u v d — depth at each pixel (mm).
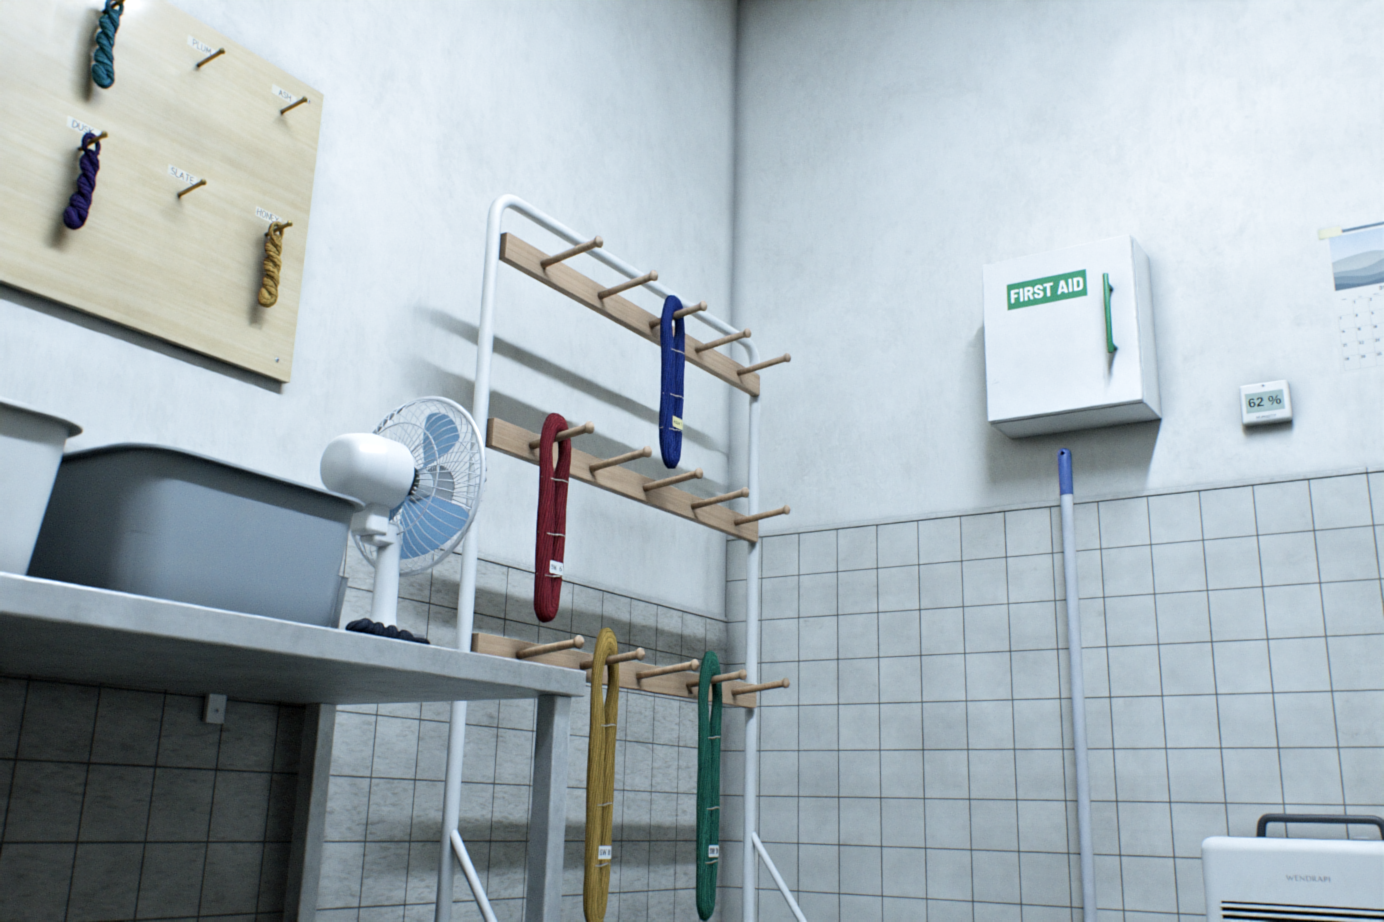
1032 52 3039
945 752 2729
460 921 2237
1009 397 2698
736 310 3324
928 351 2993
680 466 3029
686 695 2536
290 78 2147
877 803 2783
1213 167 2733
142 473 1324
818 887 2808
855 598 2932
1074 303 2671
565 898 2476
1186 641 2522
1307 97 2662
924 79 3186
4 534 1189
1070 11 3011
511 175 2638
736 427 3234
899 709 2808
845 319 3138
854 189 3218
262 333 2029
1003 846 2615
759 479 3158
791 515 3084
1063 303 2684
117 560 1310
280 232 2052
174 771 1813
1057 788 2586
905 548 2895
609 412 2818
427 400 1905
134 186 1869
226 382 1981
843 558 2973
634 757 2719
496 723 2378
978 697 2720
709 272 3261
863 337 3098
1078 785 2479
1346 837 2293
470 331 2469
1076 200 2885
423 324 2363
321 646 1396
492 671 1618
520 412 2563
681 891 2798
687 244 3189
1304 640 2409
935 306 3012
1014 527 2769
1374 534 2389
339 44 2277
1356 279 2521
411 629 2230
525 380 2589
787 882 2851
